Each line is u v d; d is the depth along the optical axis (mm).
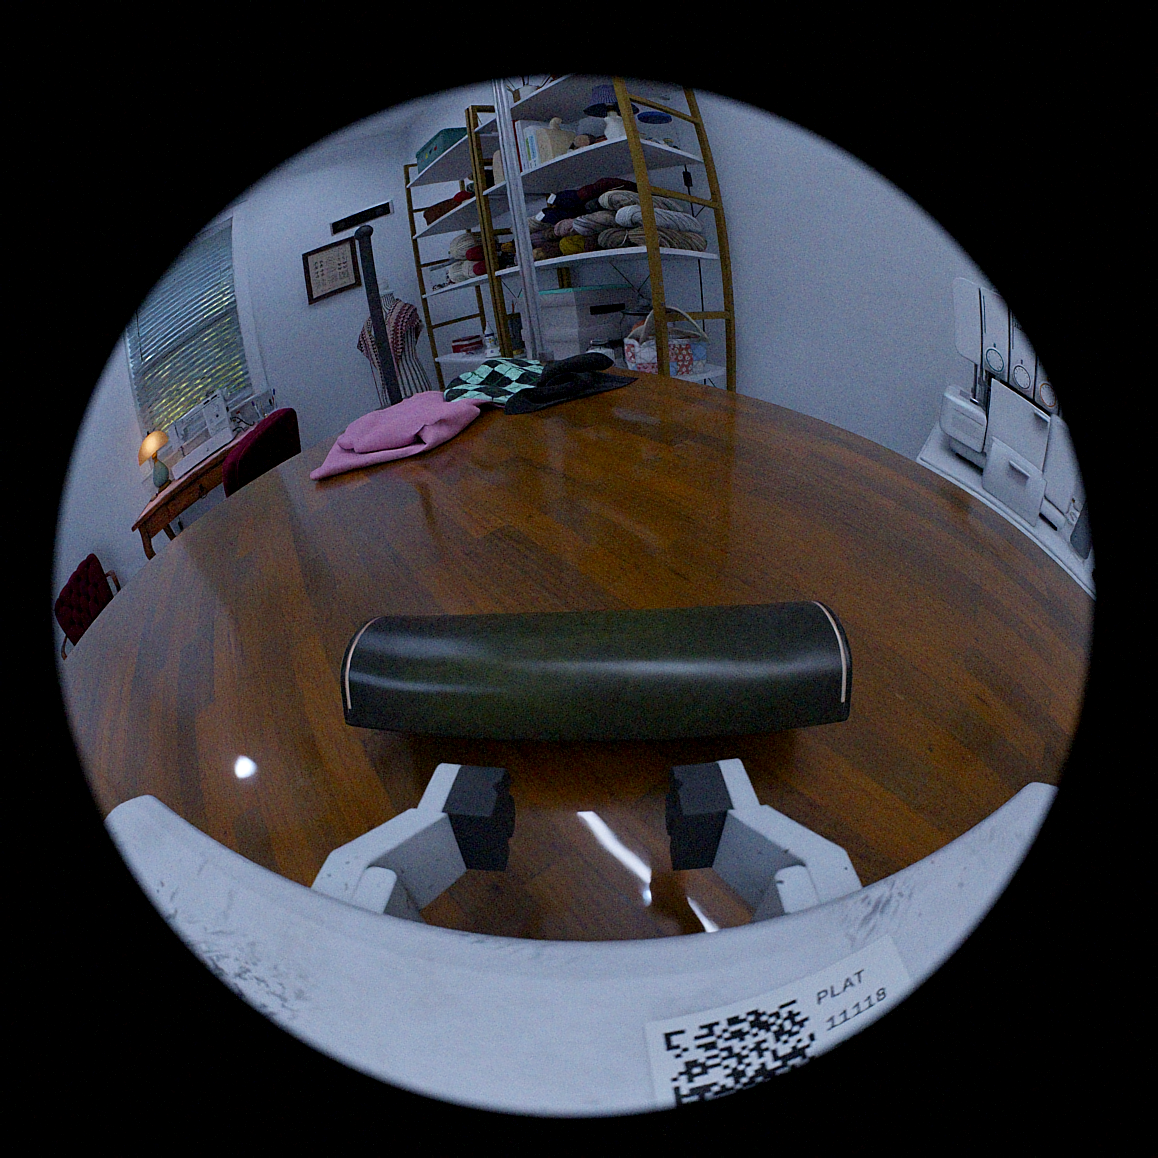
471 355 1572
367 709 127
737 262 805
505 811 83
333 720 167
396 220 1676
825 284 659
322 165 980
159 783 128
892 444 772
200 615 244
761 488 270
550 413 424
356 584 241
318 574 256
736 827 64
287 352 1801
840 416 862
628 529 247
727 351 961
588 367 479
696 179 666
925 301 457
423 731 125
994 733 107
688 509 257
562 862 118
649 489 280
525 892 111
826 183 410
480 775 81
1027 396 216
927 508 239
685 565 218
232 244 1046
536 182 797
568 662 124
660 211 654
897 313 550
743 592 199
